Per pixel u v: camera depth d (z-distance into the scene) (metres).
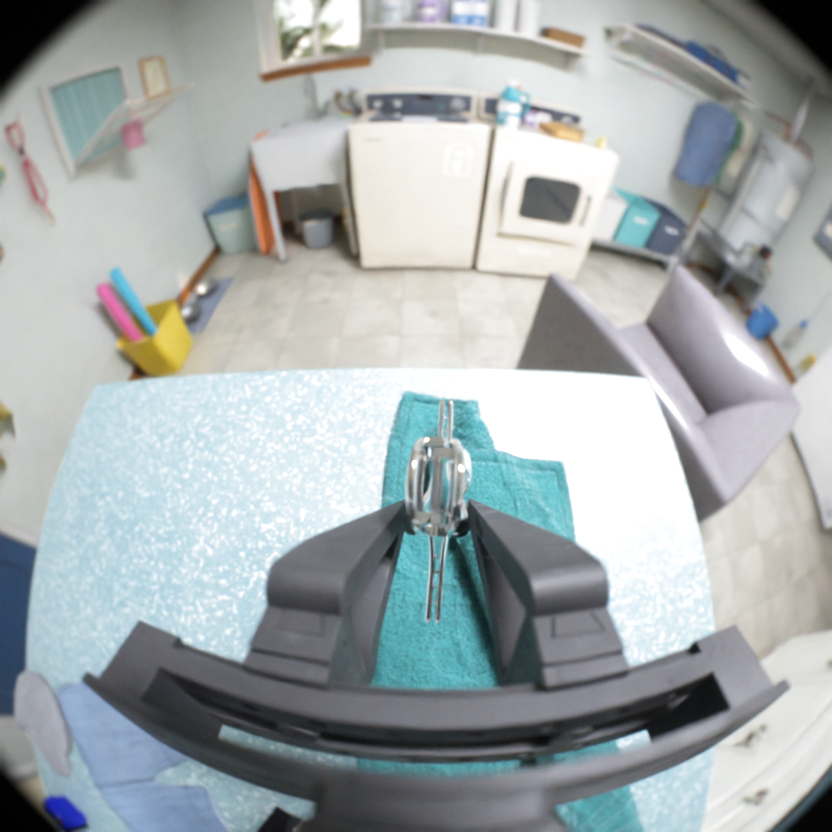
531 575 0.066
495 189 1.429
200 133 1.418
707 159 1.213
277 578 0.067
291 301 1.759
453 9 0.827
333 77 1.280
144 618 0.192
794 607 0.824
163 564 0.220
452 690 0.051
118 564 0.212
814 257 1.146
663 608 0.211
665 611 0.209
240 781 0.131
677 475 0.276
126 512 0.239
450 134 1.188
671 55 0.761
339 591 0.065
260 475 0.269
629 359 0.605
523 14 0.799
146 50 0.557
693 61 0.668
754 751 0.226
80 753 0.086
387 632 0.206
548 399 0.318
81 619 0.175
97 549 0.215
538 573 0.067
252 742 0.153
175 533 0.235
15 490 0.622
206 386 0.318
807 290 1.322
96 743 0.104
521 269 1.877
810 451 1.181
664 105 1.180
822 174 0.703
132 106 0.731
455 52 1.158
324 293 1.793
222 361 1.520
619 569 0.232
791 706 0.276
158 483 0.258
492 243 1.727
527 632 0.064
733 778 0.191
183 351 1.498
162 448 0.278
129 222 1.135
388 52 1.156
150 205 1.255
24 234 0.504
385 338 1.599
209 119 1.345
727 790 0.169
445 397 0.309
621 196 1.925
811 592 0.837
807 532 1.026
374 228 1.659
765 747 0.212
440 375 0.329
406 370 0.332
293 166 1.407
